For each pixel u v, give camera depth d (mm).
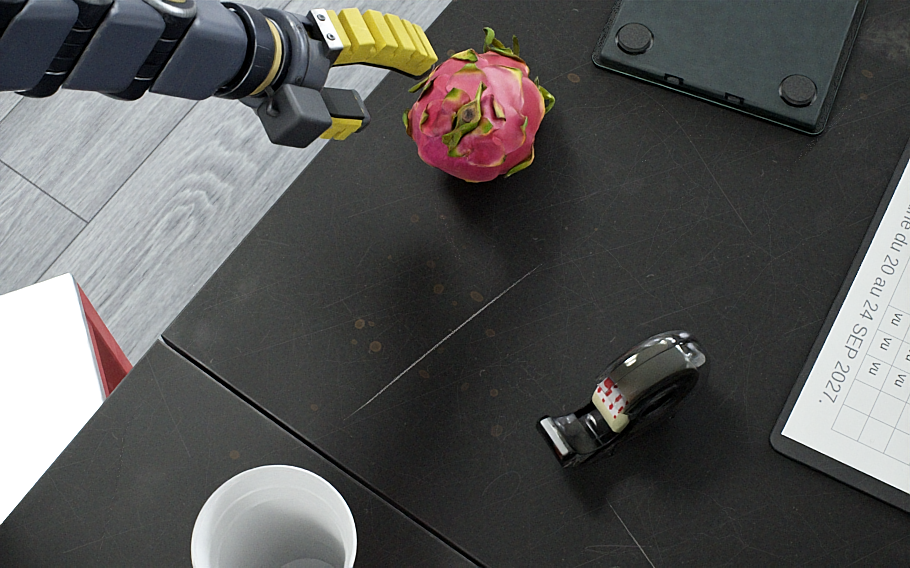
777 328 877
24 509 870
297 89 735
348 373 889
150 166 1828
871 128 927
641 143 936
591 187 926
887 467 832
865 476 832
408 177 940
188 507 862
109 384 1187
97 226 1800
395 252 919
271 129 734
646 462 850
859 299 876
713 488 840
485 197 929
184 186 1812
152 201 1807
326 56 751
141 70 671
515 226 919
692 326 882
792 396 856
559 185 929
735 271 895
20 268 1785
